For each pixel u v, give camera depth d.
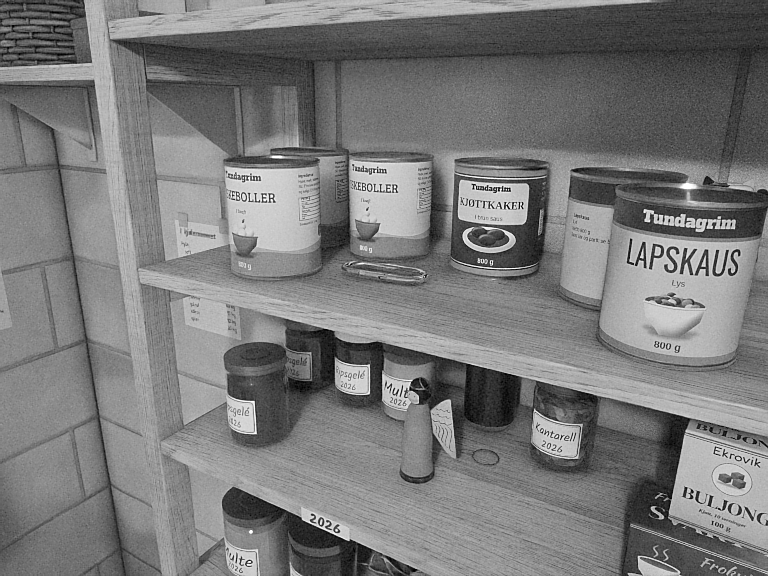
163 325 0.684
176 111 0.836
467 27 0.447
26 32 0.855
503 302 0.541
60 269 1.272
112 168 0.613
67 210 1.256
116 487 1.472
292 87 0.816
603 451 0.698
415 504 0.602
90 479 1.427
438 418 0.630
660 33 0.465
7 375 1.212
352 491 0.620
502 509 0.596
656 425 0.720
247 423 0.683
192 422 0.784
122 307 1.245
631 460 0.680
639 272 0.404
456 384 0.857
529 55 0.683
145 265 0.648
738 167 0.605
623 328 0.423
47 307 1.265
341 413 0.776
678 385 0.384
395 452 0.691
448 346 0.458
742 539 0.447
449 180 0.778
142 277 0.638
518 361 0.430
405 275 0.622
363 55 0.723
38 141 1.186
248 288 0.573
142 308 0.655
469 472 0.655
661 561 0.469
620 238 0.418
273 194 0.571
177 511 0.754
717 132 0.607
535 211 0.599
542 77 0.682
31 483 1.297
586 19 0.396
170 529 0.749
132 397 1.317
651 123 0.636
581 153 0.682
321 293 0.560
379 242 0.665
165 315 0.684
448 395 0.828
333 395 0.824
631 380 0.391
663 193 0.426
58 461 1.345
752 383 0.388
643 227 0.396
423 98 0.766
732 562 0.439
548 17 0.390
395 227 0.659
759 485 0.430
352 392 0.783
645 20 0.396
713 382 0.388
